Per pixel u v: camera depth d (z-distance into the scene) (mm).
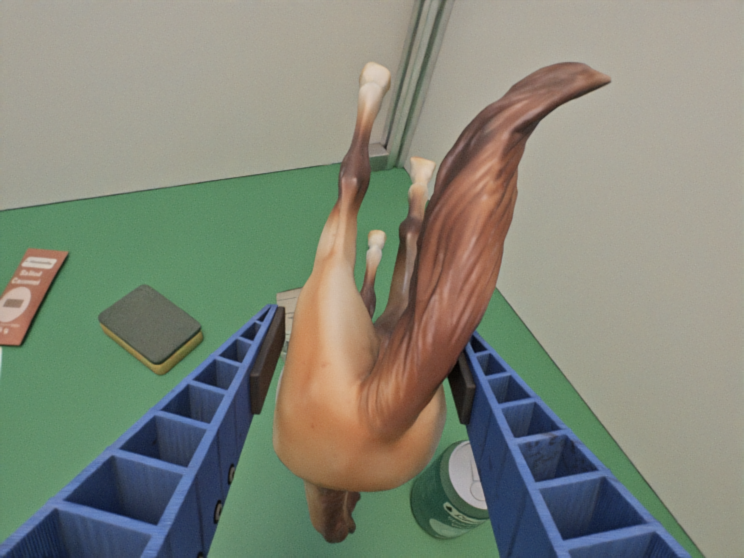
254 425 481
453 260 89
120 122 576
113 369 488
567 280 563
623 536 58
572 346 581
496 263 94
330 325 112
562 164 529
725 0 359
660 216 444
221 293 578
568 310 573
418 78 703
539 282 605
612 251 499
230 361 91
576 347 576
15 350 480
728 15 359
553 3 490
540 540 59
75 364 483
